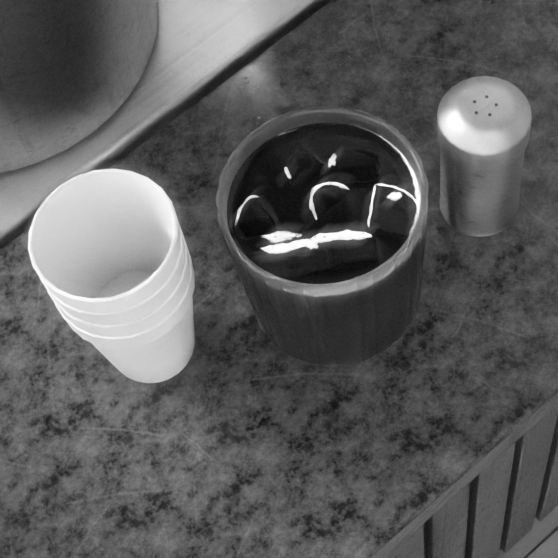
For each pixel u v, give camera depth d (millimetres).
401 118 830
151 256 732
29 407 767
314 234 689
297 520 722
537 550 1839
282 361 764
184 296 688
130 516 732
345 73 849
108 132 882
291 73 853
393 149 707
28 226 867
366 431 741
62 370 775
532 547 1841
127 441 752
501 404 741
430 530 1353
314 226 691
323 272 679
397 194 691
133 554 722
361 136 713
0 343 787
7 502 742
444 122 714
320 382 757
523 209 793
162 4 925
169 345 719
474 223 776
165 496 735
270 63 858
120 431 755
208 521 727
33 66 796
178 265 665
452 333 762
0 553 730
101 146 878
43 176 871
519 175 751
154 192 674
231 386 761
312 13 922
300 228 691
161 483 739
